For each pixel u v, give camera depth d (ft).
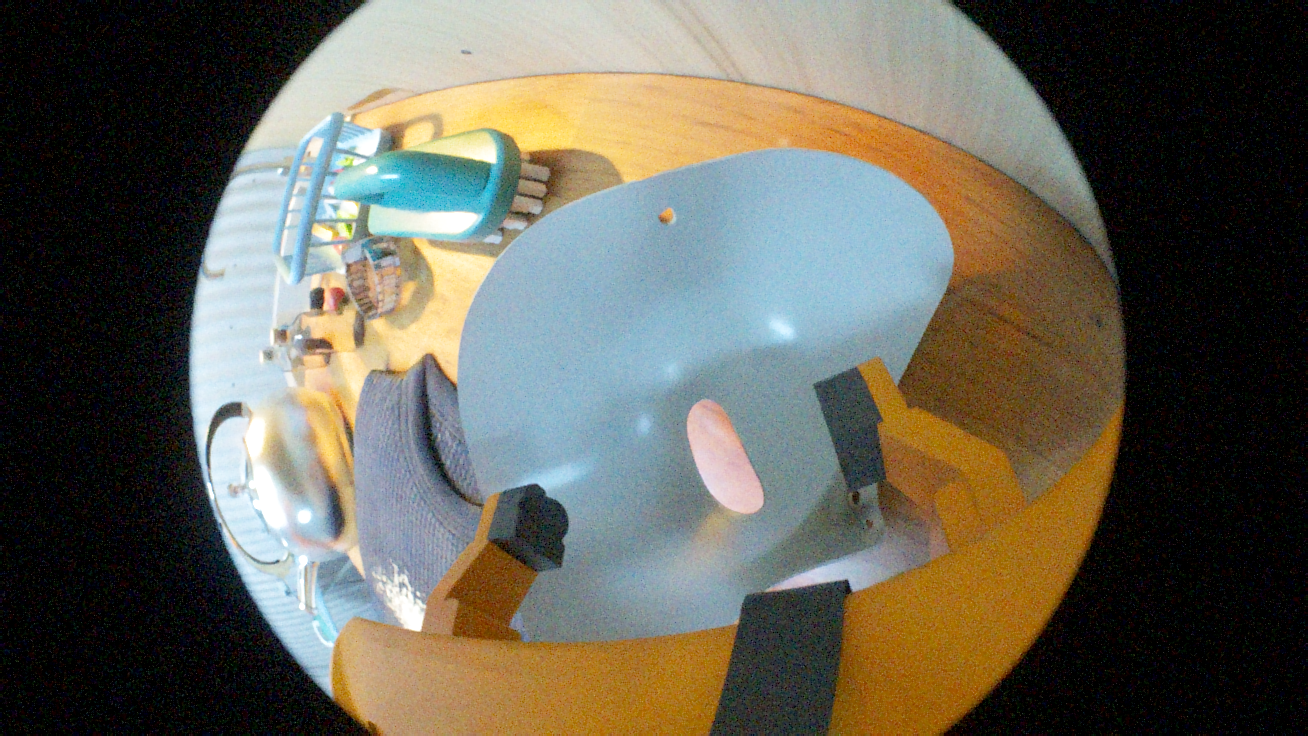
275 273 3.168
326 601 4.836
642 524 0.447
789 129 0.486
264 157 2.165
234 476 2.902
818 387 0.255
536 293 0.331
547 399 0.383
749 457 0.437
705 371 0.434
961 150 0.380
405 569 0.842
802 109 0.473
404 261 0.905
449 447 0.808
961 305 0.412
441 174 0.509
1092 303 0.289
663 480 0.453
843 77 0.384
